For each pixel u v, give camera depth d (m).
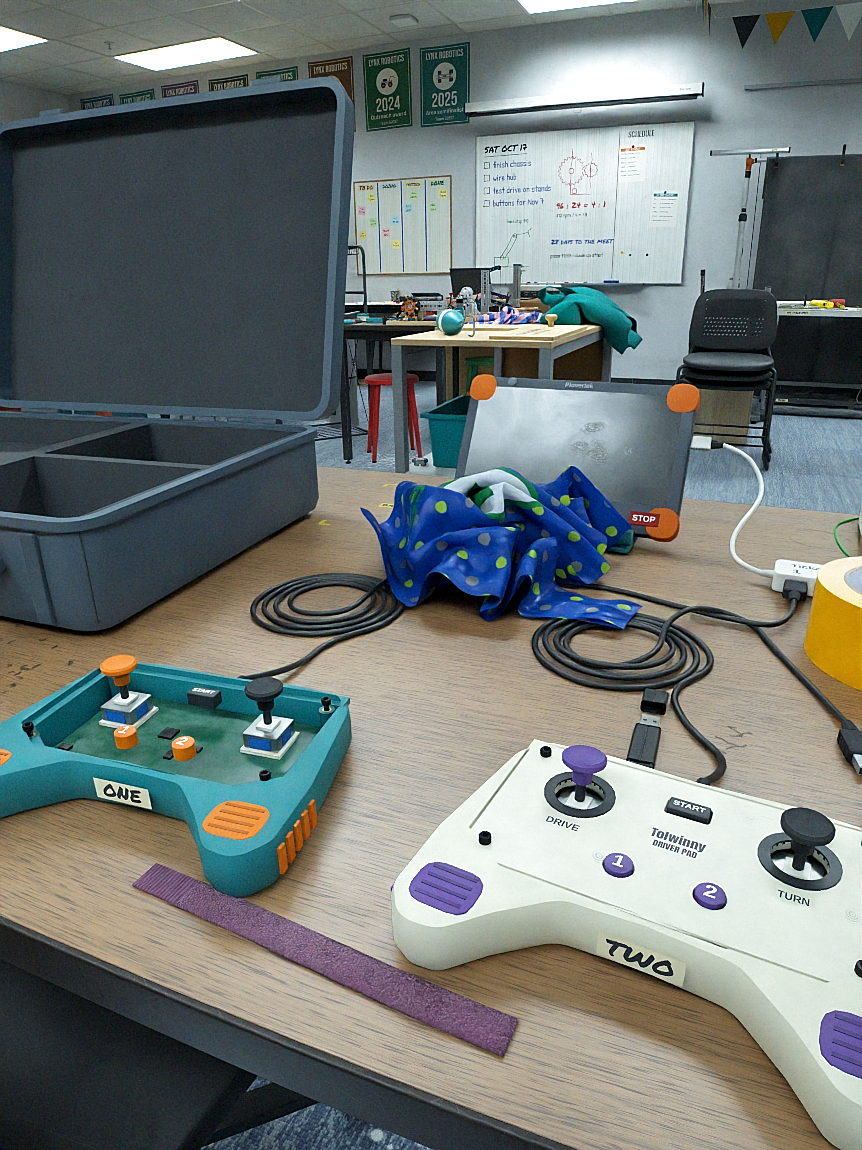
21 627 0.534
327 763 0.343
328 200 0.761
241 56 6.547
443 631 0.519
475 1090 0.223
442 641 0.505
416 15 5.640
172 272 0.826
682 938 0.244
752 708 0.420
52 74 6.875
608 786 0.316
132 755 0.369
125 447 0.787
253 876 0.290
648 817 0.299
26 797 0.339
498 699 0.435
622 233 6.187
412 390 4.088
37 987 0.578
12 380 0.930
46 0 5.030
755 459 4.126
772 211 5.537
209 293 0.818
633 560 0.640
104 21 5.522
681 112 5.723
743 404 4.324
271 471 0.678
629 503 0.666
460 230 6.688
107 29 5.706
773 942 0.240
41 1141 0.466
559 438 0.700
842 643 0.440
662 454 0.662
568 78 5.929
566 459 0.695
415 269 6.956
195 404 0.840
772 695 0.433
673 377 6.455
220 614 0.550
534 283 6.540
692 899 0.259
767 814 0.299
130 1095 0.496
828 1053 0.203
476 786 0.361
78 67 6.696
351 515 0.772
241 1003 0.252
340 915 0.288
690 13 5.462
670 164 5.871
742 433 4.382
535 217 6.399
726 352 4.061
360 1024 0.245
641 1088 0.223
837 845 0.281
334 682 0.456
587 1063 0.231
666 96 5.604
